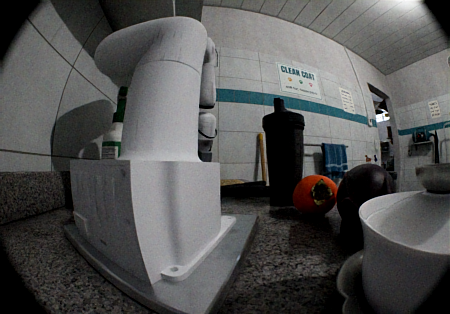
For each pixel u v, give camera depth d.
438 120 0.741
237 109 0.984
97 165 0.073
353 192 0.126
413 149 1.311
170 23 0.124
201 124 0.456
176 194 0.082
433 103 0.777
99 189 0.070
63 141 0.196
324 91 1.162
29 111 0.088
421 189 1.089
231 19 1.056
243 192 0.415
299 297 0.060
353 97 1.262
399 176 1.490
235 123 0.974
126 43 0.126
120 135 0.250
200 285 0.065
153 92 0.117
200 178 0.108
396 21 0.480
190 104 0.139
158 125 0.117
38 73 0.083
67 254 0.062
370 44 1.118
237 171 0.955
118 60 0.139
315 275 0.080
